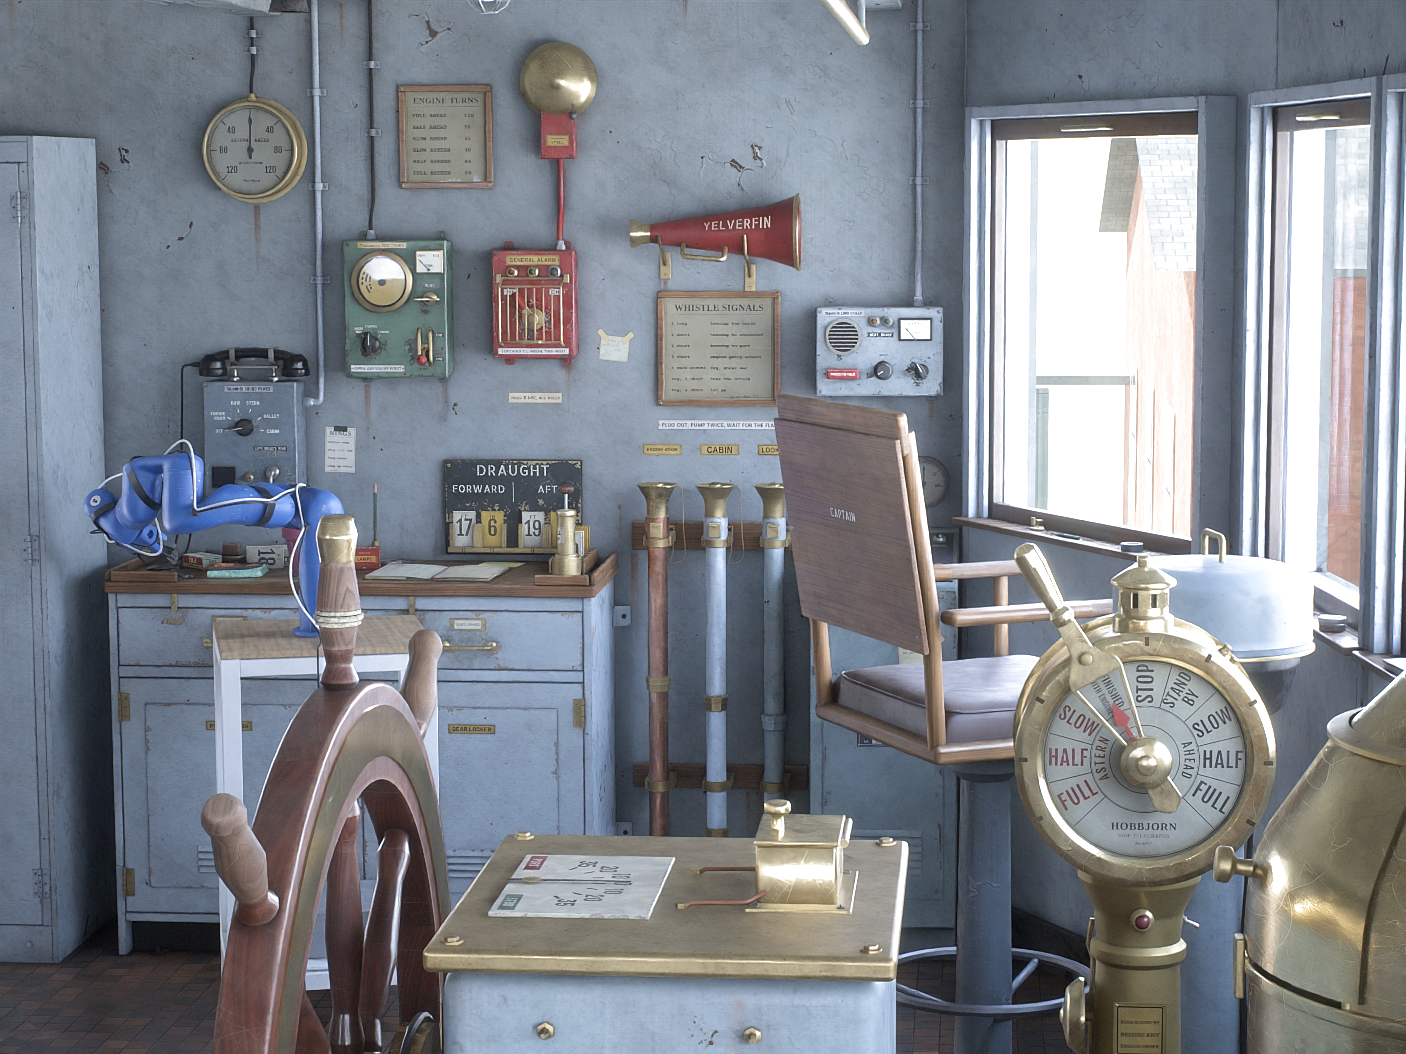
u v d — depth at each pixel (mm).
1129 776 3728
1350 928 2193
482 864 6725
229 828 2021
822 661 5334
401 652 6125
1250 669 4170
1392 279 4737
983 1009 5088
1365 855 2206
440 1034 2250
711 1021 2211
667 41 6879
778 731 6917
